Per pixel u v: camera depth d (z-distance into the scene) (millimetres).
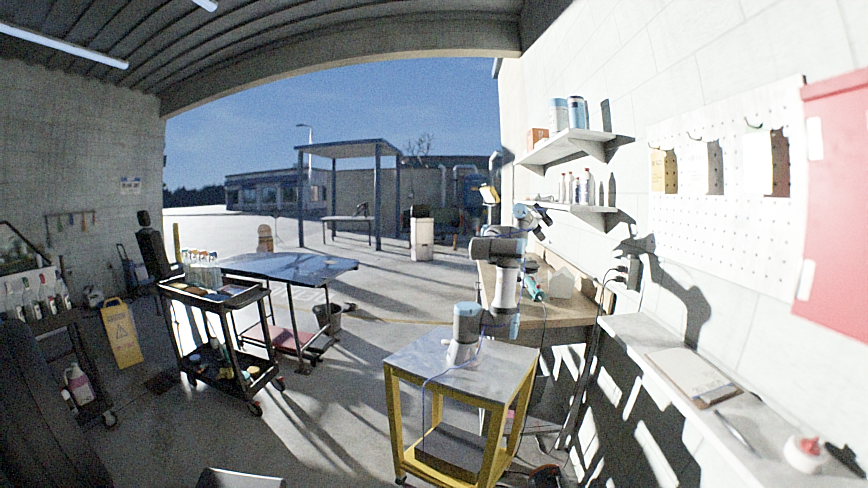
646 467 519
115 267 2631
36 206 1291
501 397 724
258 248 6263
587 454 938
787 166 236
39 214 1339
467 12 2513
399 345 2631
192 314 2675
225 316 1289
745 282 351
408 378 895
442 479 902
